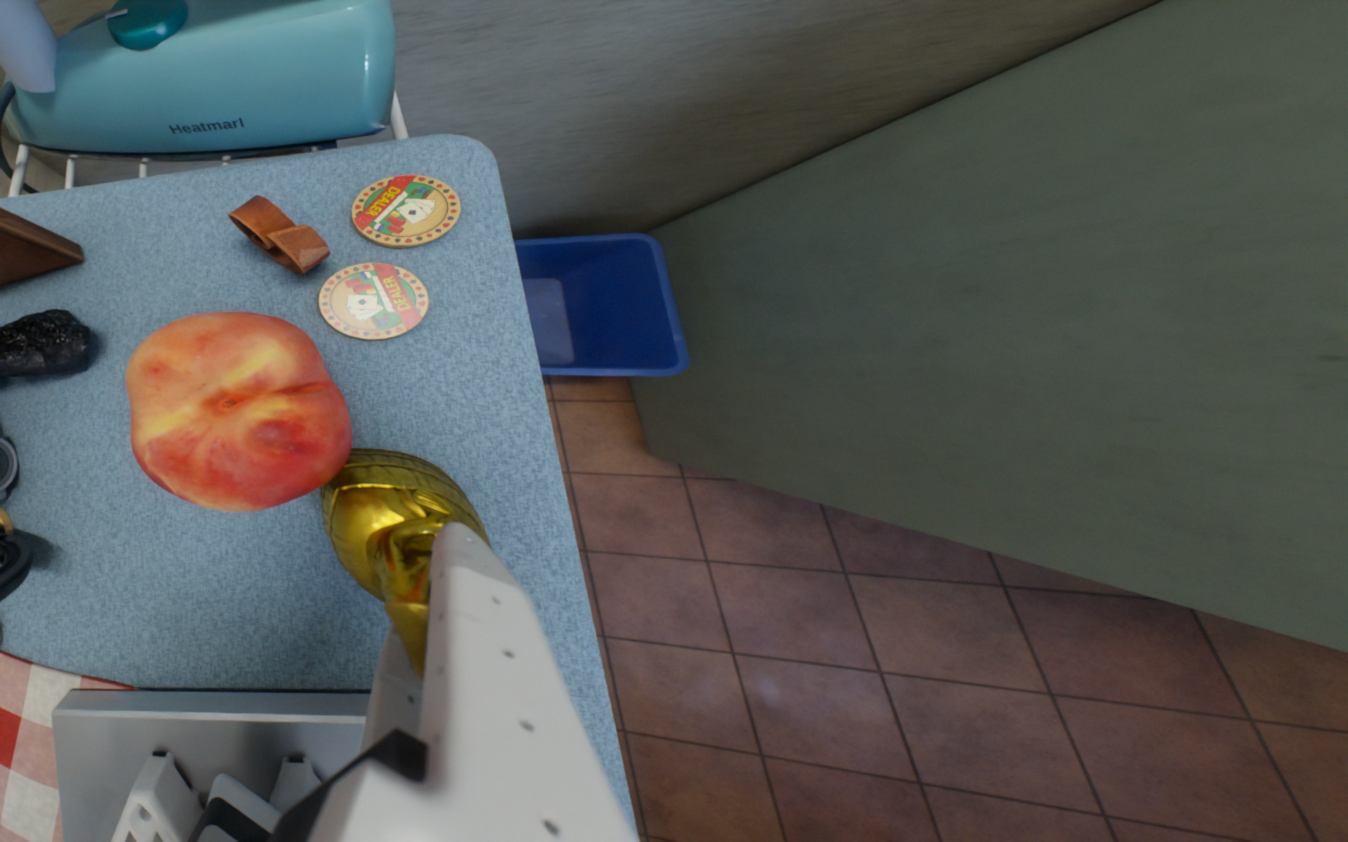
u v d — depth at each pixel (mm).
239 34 177
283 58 178
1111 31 301
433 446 168
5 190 424
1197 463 284
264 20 174
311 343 140
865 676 668
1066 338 331
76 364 205
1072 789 592
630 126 426
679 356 622
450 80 354
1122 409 310
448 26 298
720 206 614
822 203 487
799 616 703
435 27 298
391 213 191
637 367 683
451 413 169
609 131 435
